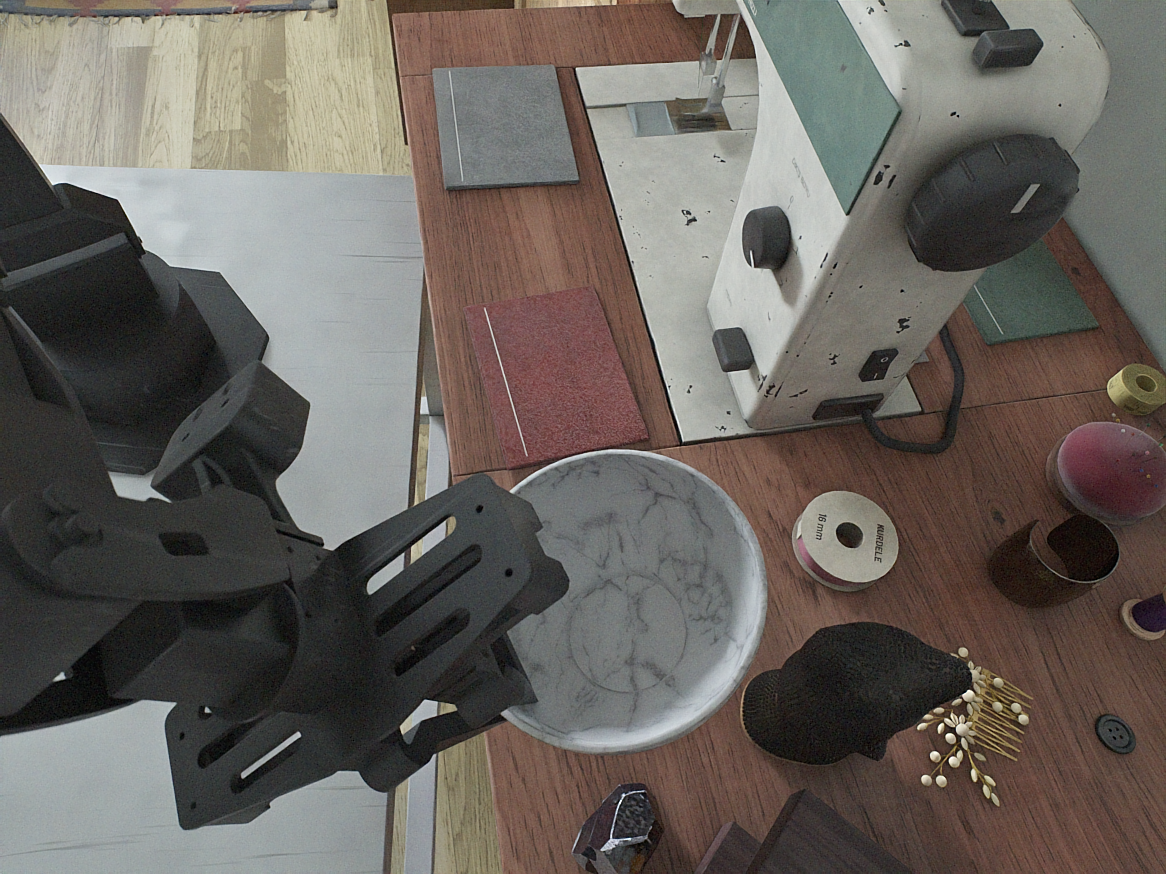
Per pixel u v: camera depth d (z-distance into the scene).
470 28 0.762
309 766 0.246
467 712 0.274
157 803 0.524
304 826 0.525
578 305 0.603
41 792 0.523
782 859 0.316
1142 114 0.630
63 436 0.193
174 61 1.815
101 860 0.507
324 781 0.539
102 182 0.786
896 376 0.531
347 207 0.795
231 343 0.695
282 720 0.258
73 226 0.532
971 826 0.447
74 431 0.197
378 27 1.931
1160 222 0.623
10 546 0.157
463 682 0.265
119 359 0.594
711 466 0.547
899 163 0.359
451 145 0.676
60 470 0.184
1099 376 0.613
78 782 0.527
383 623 0.271
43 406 0.194
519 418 0.550
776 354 0.495
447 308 0.596
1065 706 0.484
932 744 0.467
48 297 0.570
